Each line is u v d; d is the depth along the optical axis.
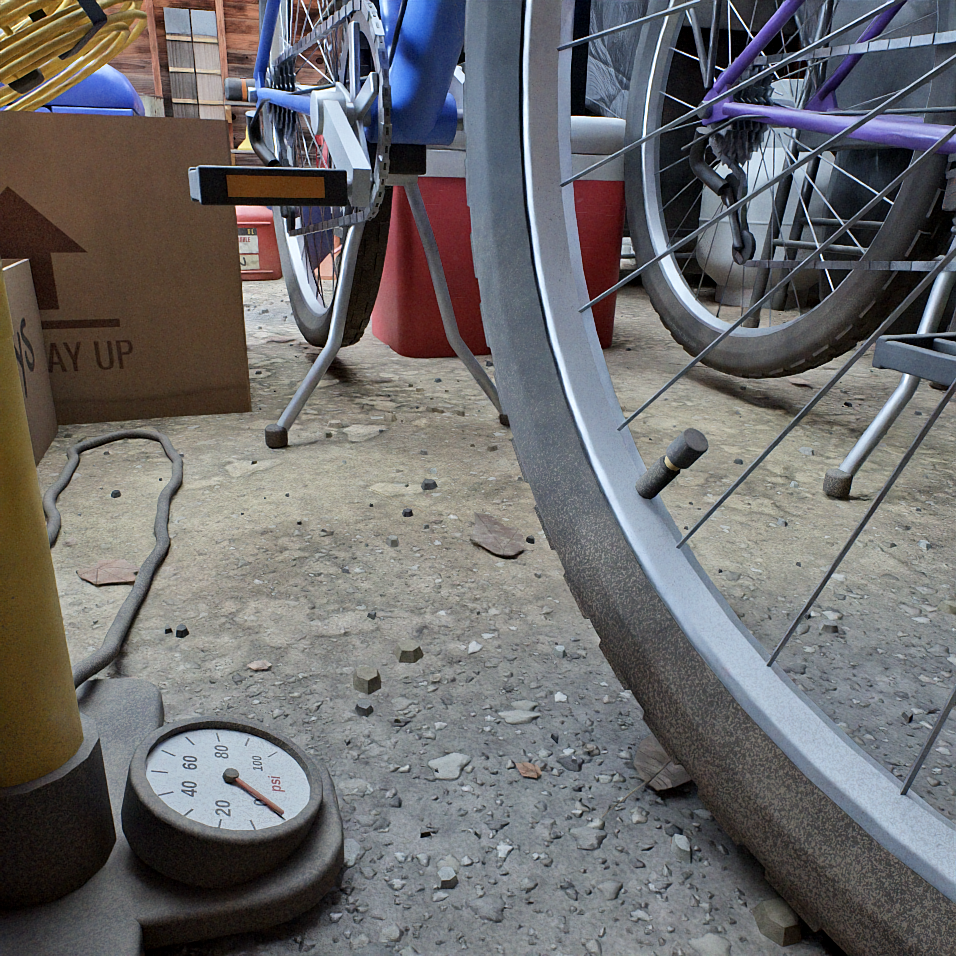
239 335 0.885
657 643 0.327
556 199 0.381
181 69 5.131
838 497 0.699
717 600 0.326
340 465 0.753
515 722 0.399
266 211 2.085
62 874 0.275
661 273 1.133
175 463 0.719
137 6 0.946
